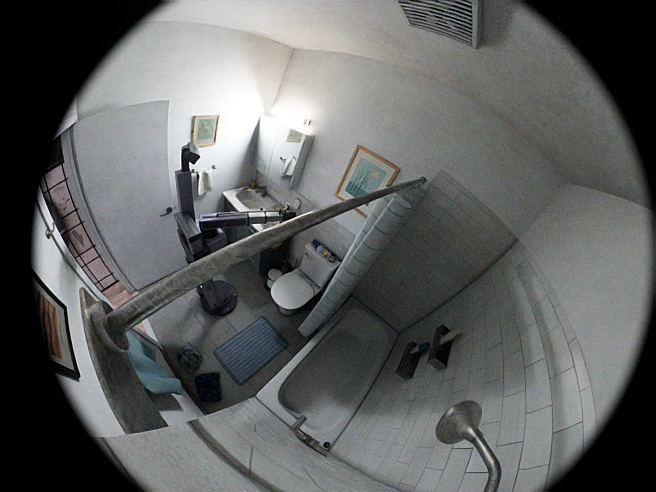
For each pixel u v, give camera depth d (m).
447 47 0.374
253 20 0.434
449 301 1.471
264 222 1.433
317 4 0.296
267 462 0.097
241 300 1.992
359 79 1.053
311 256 1.964
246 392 1.324
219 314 1.707
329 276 1.973
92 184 0.398
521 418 0.239
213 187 1.754
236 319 1.809
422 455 0.420
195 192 1.573
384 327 1.995
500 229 1.025
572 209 0.476
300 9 0.345
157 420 0.055
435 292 1.544
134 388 0.057
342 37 0.655
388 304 1.911
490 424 0.326
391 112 1.093
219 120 1.218
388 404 0.992
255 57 0.928
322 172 1.660
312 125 1.474
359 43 0.691
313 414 1.333
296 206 2.002
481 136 0.844
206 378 1.159
